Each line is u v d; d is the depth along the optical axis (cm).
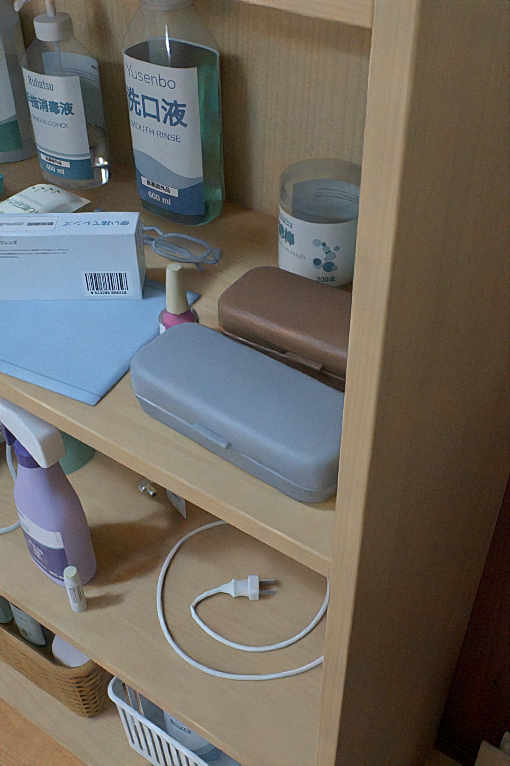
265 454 51.0
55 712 112.7
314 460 49.3
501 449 71.6
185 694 79.3
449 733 115.1
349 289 70.1
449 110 33.3
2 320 67.1
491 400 60.6
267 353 60.9
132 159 86.6
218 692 79.5
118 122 84.8
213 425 53.0
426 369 44.0
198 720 77.4
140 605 86.9
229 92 74.4
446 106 32.9
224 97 75.1
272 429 51.1
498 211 44.2
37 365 62.8
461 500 65.3
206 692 79.5
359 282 36.0
